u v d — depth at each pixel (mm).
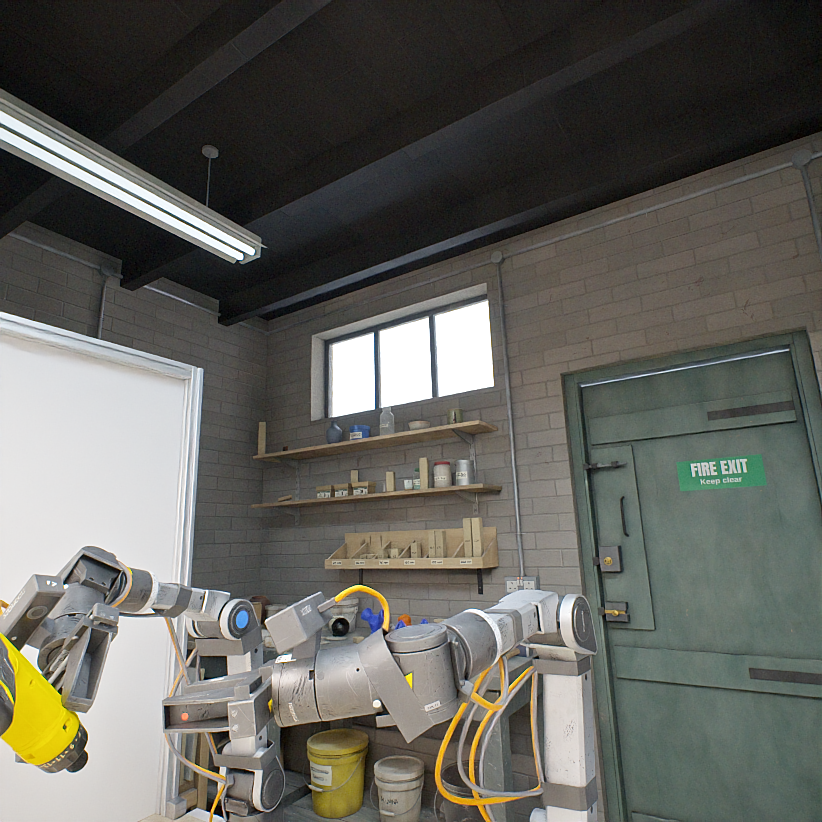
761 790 1897
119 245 2663
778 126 1816
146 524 1141
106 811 994
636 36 1469
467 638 505
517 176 2253
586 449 2410
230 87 1768
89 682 539
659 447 2273
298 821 2215
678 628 2120
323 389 3382
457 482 2453
